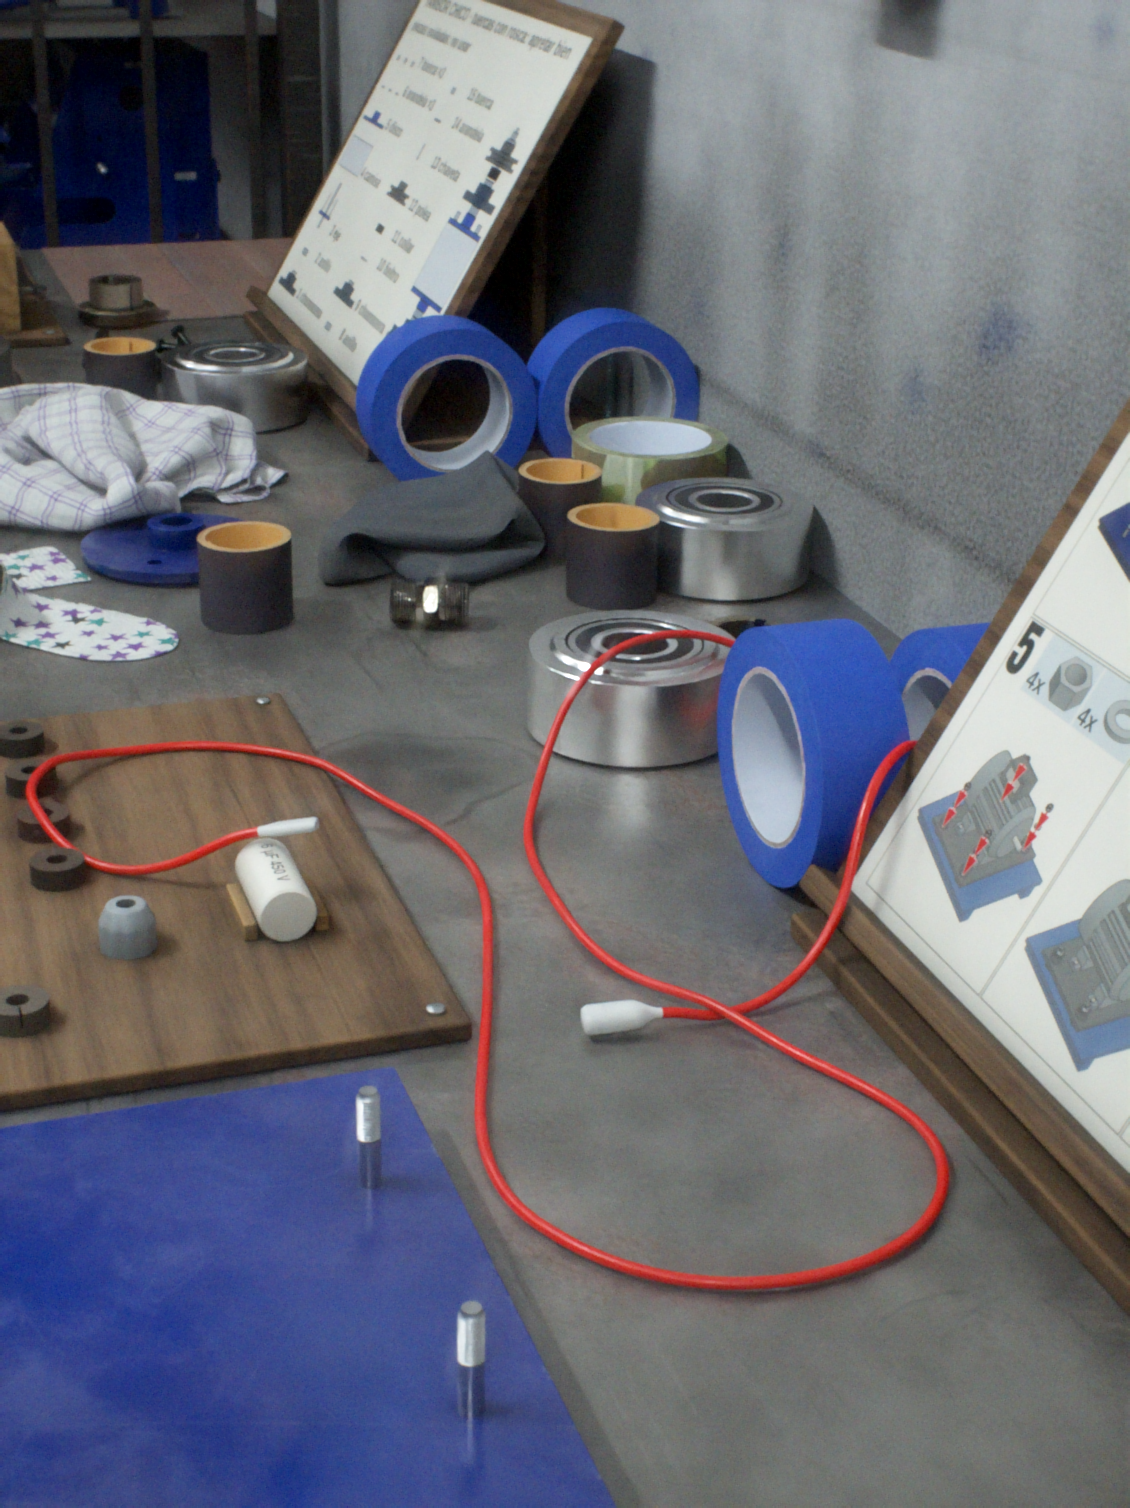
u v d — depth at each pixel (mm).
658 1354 723
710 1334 732
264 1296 703
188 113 2677
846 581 1387
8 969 923
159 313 2035
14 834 1038
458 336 1513
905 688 1037
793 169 1393
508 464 1560
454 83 1788
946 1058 870
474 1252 727
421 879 1025
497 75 1711
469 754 1155
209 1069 863
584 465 1462
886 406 1310
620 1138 836
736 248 1491
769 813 1043
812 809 971
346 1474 631
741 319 1496
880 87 1272
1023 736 904
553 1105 855
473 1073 875
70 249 2287
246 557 1287
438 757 1151
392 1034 884
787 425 1445
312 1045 875
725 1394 705
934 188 1226
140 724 1159
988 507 1209
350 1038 880
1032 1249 778
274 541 1331
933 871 920
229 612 1301
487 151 1668
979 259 1188
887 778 968
